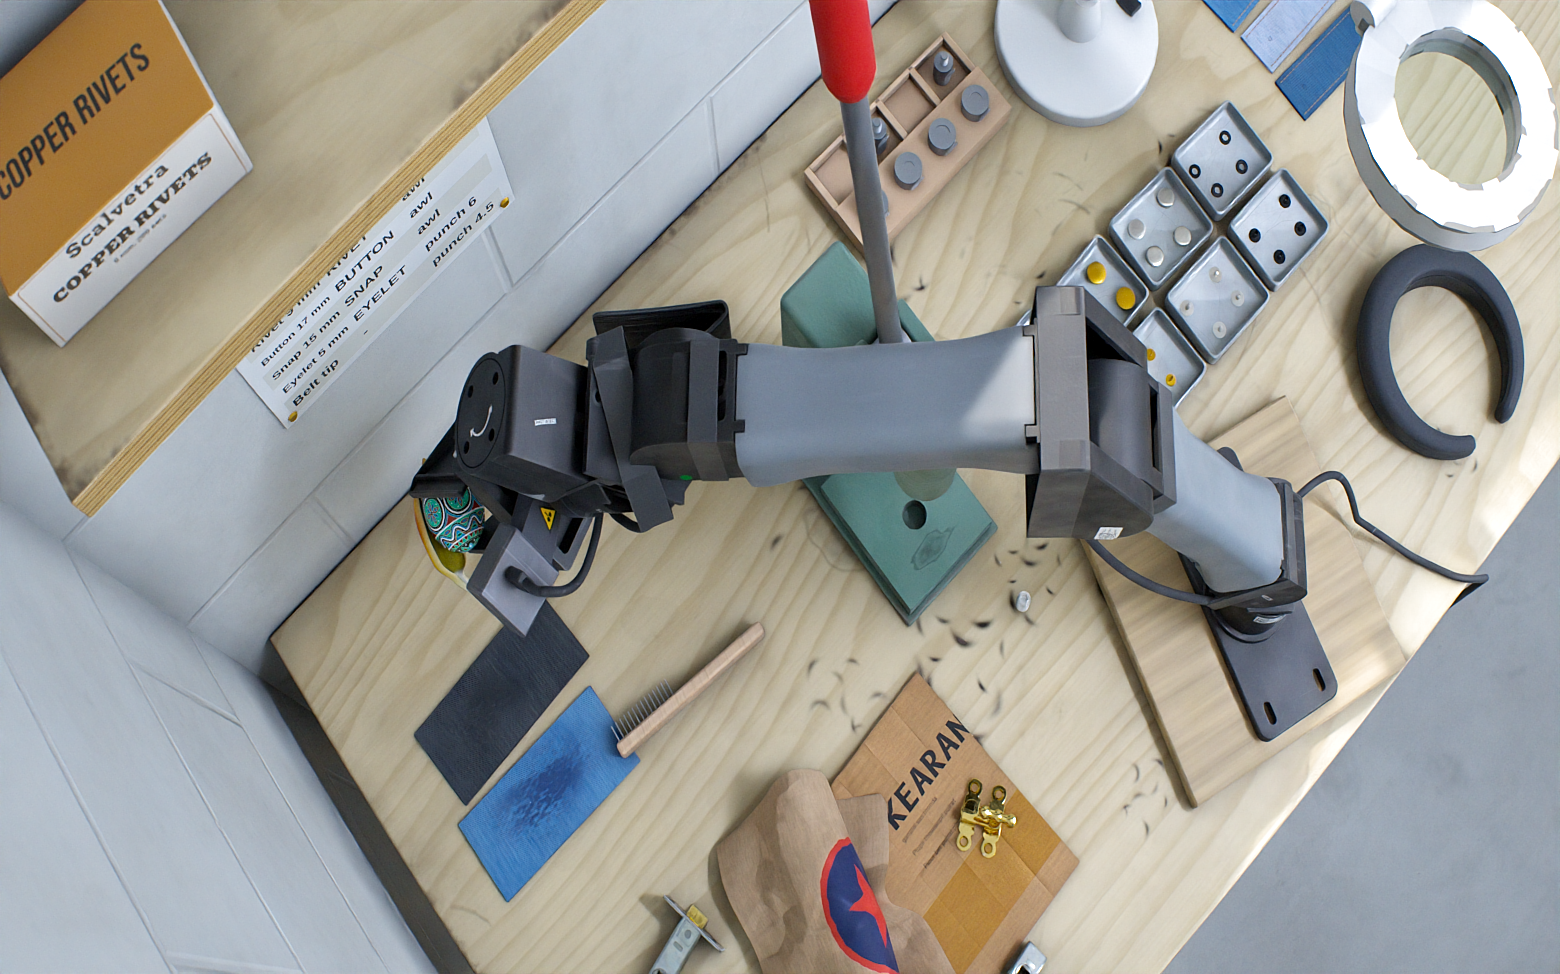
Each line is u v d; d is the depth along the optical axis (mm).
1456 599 1276
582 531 1021
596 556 1226
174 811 798
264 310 638
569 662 1204
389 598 1223
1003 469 846
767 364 851
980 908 1150
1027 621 1204
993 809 1165
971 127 1283
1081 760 1178
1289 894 2021
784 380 848
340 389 1056
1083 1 1264
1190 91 1309
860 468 859
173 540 1010
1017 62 1299
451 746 1191
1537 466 1222
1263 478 1032
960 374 827
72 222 592
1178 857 1159
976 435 819
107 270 621
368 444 1142
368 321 1021
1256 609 1109
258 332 646
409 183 661
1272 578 1026
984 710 1190
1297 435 1218
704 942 1154
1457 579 1197
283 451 1050
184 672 1014
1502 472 1222
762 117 1293
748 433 843
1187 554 991
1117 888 1155
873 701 1194
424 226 997
